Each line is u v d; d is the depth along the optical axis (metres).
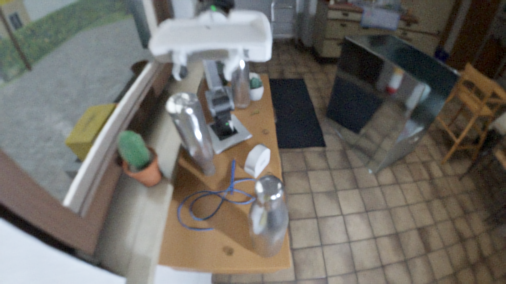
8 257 0.121
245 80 0.799
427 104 1.471
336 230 1.306
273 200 0.289
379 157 1.469
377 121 1.398
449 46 3.010
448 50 3.075
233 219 0.566
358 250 1.196
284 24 3.330
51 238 0.255
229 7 0.324
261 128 0.819
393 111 1.231
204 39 0.290
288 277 1.115
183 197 0.614
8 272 0.115
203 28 0.304
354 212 1.387
